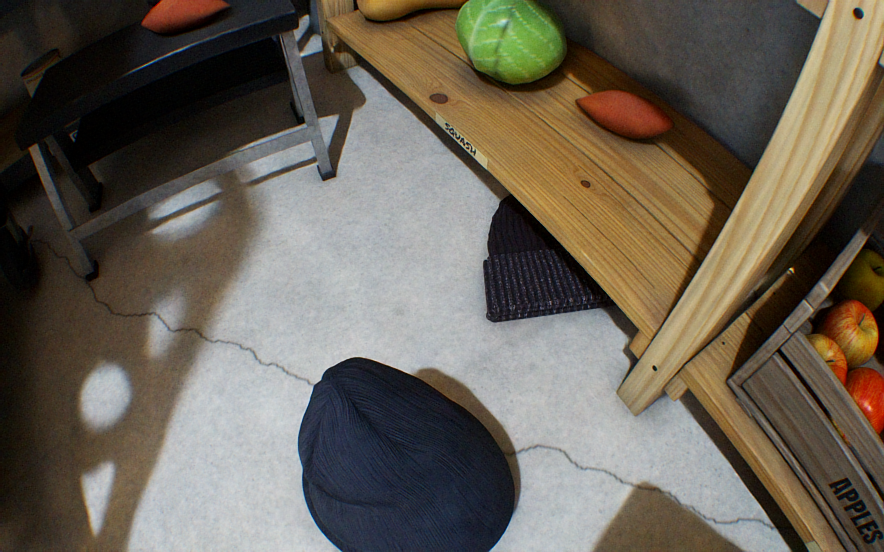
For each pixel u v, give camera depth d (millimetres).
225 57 709
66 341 549
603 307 598
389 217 673
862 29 144
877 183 411
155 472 463
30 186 751
